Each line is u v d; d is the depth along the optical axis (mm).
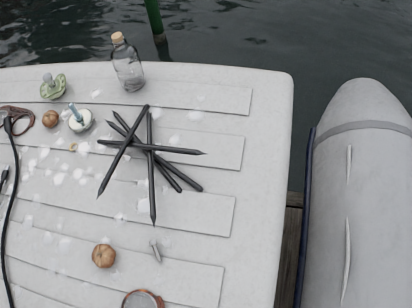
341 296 573
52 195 394
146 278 348
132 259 357
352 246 604
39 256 359
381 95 757
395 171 634
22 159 424
